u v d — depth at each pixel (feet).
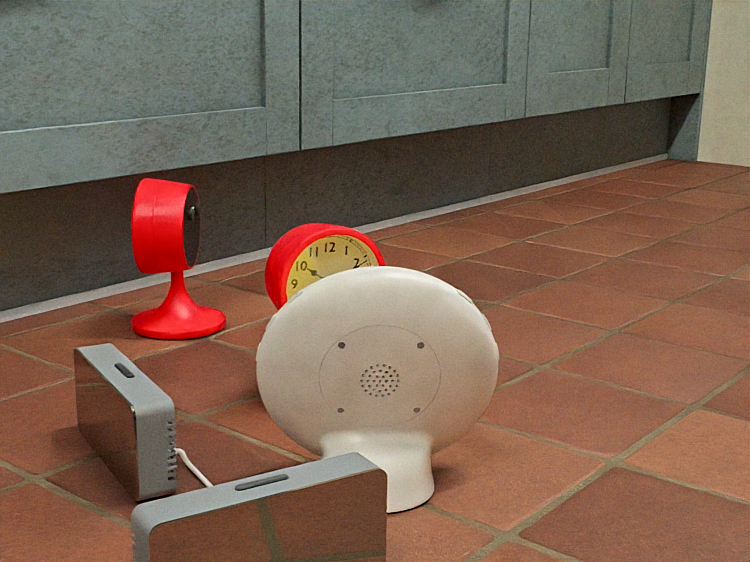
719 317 3.955
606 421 2.963
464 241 5.122
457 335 2.377
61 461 2.657
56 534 2.299
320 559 2.057
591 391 3.188
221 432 2.848
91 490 2.504
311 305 2.346
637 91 6.862
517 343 3.620
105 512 2.408
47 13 3.477
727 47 7.550
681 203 6.169
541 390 3.190
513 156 6.232
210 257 4.493
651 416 3.004
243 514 1.938
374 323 2.334
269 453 2.723
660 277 4.514
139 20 3.766
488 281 4.407
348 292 2.328
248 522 1.948
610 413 3.021
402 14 4.903
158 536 1.854
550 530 2.351
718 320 3.918
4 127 3.430
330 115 4.602
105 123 3.701
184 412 2.990
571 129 6.713
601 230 5.415
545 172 6.555
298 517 2.006
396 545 2.275
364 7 4.689
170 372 3.292
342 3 4.573
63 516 2.378
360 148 5.133
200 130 4.044
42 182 3.546
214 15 4.030
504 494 2.517
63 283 3.939
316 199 4.950
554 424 2.937
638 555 2.250
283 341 2.383
